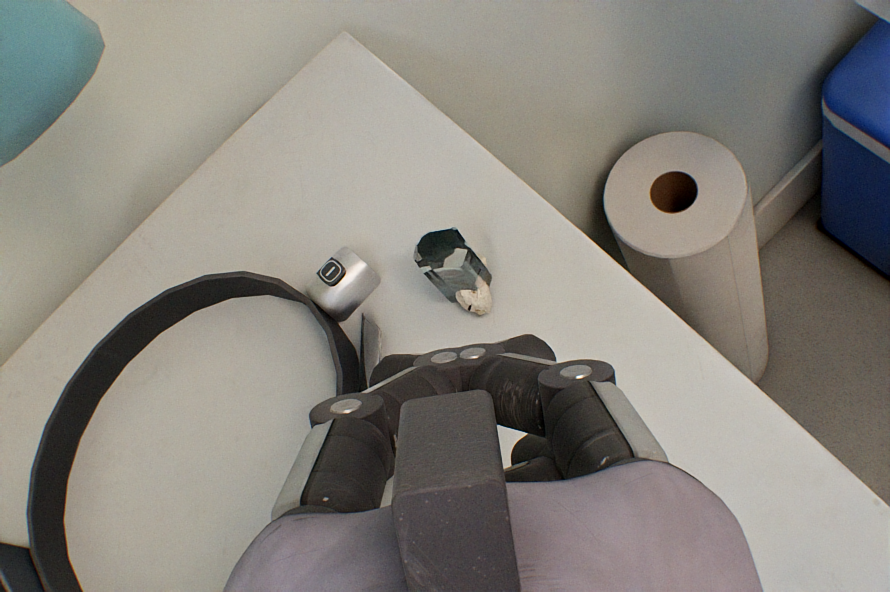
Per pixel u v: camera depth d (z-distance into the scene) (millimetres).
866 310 1187
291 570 141
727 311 934
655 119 877
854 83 930
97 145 506
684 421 384
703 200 809
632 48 774
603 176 886
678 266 816
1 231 500
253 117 535
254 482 444
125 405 490
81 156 503
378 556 135
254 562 147
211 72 523
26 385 521
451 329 438
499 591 117
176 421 474
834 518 348
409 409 138
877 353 1162
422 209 469
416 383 222
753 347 1079
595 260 426
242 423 459
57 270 545
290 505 170
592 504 142
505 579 116
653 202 844
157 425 477
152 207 562
